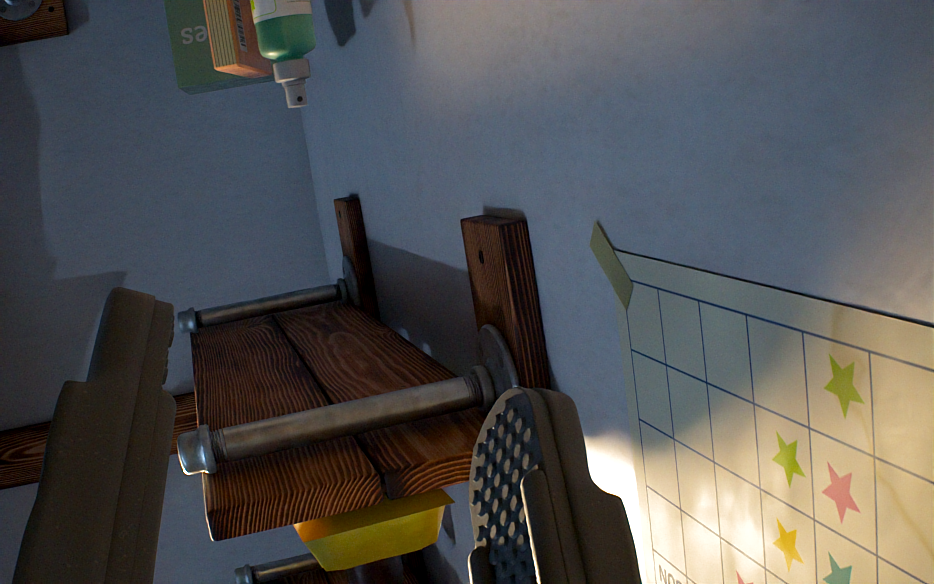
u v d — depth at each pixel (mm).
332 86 1167
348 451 605
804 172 317
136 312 153
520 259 593
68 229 1412
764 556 386
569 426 174
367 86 969
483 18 596
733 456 398
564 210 531
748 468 387
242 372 884
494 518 178
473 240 646
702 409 417
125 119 1417
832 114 296
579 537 154
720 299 385
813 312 325
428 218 831
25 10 1341
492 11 578
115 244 1432
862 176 288
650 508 491
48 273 1411
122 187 1426
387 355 860
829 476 332
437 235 813
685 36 372
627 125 437
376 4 864
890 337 287
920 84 255
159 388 145
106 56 1400
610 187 468
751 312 364
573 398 574
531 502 160
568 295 551
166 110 1431
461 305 782
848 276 304
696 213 393
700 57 365
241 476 587
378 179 1005
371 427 616
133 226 1437
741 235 363
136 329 151
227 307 1138
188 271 1464
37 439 1413
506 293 599
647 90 412
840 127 293
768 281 351
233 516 537
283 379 830
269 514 542
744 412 383
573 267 535
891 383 290
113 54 1402
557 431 172
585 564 150
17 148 1381
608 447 535
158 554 1495
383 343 913
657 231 430
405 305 996
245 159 1469
